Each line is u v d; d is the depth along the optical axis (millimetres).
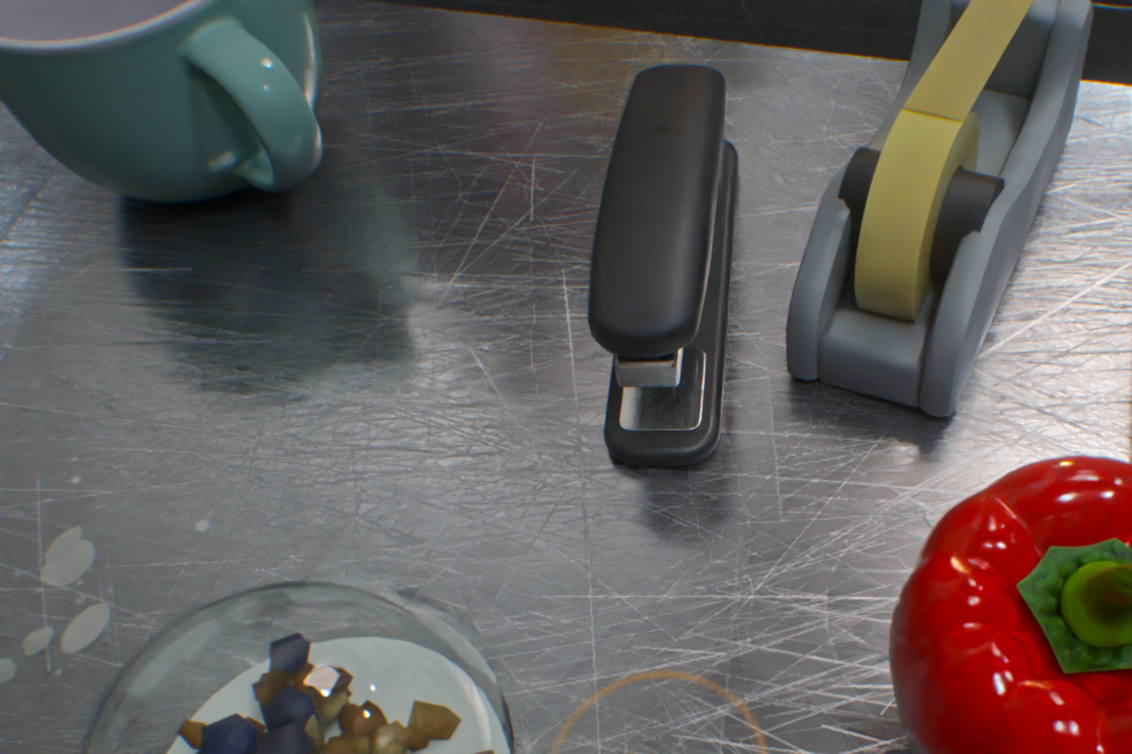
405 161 478
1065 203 445
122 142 416
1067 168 454
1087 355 410
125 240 466
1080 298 422
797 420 403
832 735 347
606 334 355
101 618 381
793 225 448
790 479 392
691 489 392
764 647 362
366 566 385
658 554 381
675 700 355
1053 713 255
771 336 422
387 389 421
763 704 353
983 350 413
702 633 366
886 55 608
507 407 414
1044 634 276
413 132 486
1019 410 400
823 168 462
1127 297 421
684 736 350
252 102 390
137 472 409
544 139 480
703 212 376
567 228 454
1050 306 421
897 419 401
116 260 460
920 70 434
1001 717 259
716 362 408
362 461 406
